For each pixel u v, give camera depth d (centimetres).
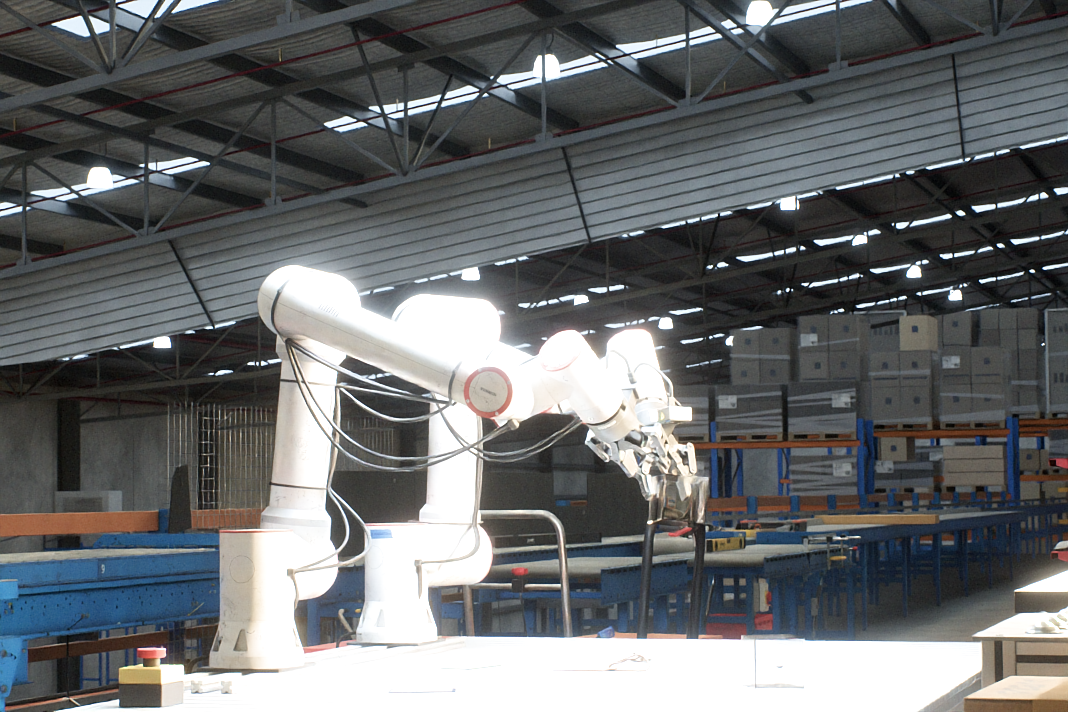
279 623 348.3
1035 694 182.8
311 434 362.6
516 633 1193.7
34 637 678.3
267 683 341.7
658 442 357.0
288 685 344.8
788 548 1090.7
